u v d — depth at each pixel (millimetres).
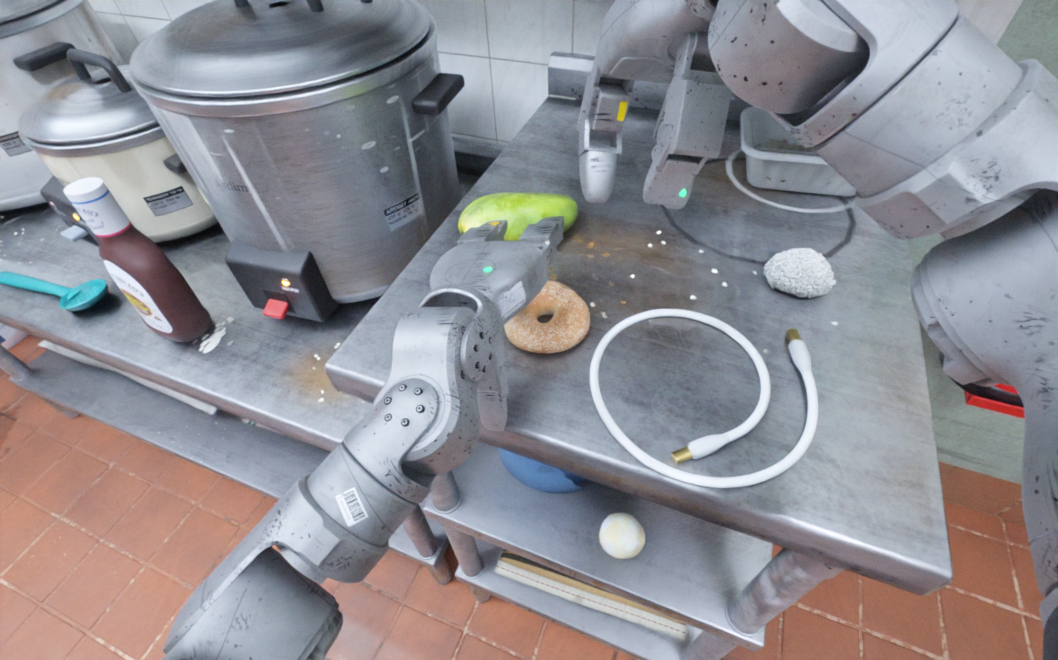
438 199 745
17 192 954
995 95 164
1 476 1400
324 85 550
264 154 576
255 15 608
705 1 225
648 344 485
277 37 568
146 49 602
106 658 1098
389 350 493
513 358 480
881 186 191
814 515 372
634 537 678
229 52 550
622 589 673
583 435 423
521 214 544
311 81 538
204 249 903
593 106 328
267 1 642
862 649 1057
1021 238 178
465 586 1166
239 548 266
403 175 666
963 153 167
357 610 1142
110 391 1329
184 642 234
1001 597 1108
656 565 691
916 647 1055
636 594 668
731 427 422
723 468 398
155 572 1214
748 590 581
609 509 745
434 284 371
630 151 723
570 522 734
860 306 507
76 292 824
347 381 485
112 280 856
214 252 896
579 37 809
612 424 419
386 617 1131
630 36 271
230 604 245
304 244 672
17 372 1351
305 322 773
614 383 456
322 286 718
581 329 474
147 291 669
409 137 646
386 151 629
